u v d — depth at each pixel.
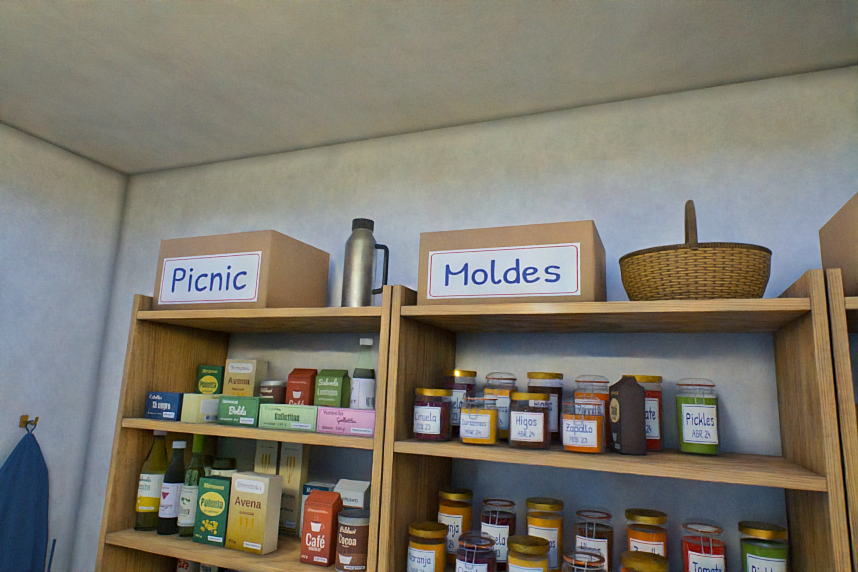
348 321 1.427
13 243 1.875
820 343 0.943
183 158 2.086
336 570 1.264
